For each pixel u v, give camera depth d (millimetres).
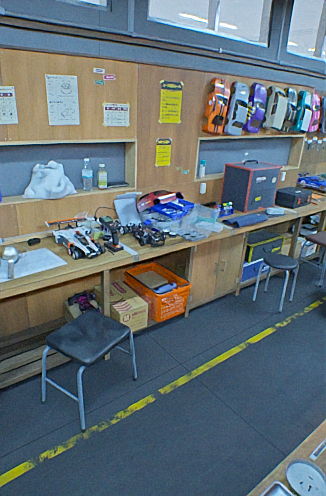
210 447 1821
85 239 2203
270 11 3257
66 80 2176
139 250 2292
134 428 1908
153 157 2798
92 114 2361
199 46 2810
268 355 2529
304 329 2851
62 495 1549
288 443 1858
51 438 1818
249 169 3082
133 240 2452
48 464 1681
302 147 4074
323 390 2231
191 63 2889
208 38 2906
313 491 881
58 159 2467
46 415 1952
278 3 3258
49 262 2058
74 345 1848
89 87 2284
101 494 1563
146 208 2699
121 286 2751
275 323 2909
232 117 3068
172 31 2675
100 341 1888
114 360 2397
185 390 2181
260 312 3052
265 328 2836
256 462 1748
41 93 2113
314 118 4090
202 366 2386
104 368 2322
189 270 2732
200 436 1881
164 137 2798
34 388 2131
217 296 3110
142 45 2565
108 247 2278
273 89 3318
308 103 3722
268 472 1699
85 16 2244
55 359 2237
